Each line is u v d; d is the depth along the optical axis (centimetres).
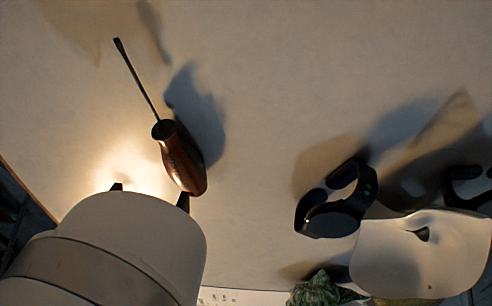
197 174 24.4
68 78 20.1
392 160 24.8
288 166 26.3
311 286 43.1
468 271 25.0
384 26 15.9
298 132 23.2
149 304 9.2
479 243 23.5
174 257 12.4
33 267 8.2
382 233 31.0
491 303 153.1
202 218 34.2
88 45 18.0
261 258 41.9
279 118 22.2
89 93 21.2
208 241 38.7
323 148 24.3
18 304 6.8
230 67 19.2
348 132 22.8
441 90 18.8
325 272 43.6
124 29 17.2
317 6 15.6
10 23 16.1
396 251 31.5
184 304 10.7
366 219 27.0
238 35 17.4
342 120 21.9
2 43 17.3
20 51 18.0
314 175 27.0
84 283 8.2
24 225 288.7
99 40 17.8
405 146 23.4
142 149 25.8
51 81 20.3
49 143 26.0
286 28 16.8
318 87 19.9
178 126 23.5
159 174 28.4
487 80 17.3
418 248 29.5
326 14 15.9
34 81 20.3
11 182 219.4
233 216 33.3
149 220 13.2
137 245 11.8
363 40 16.8
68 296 7.6
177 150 22.5
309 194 28.8
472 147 22.7
